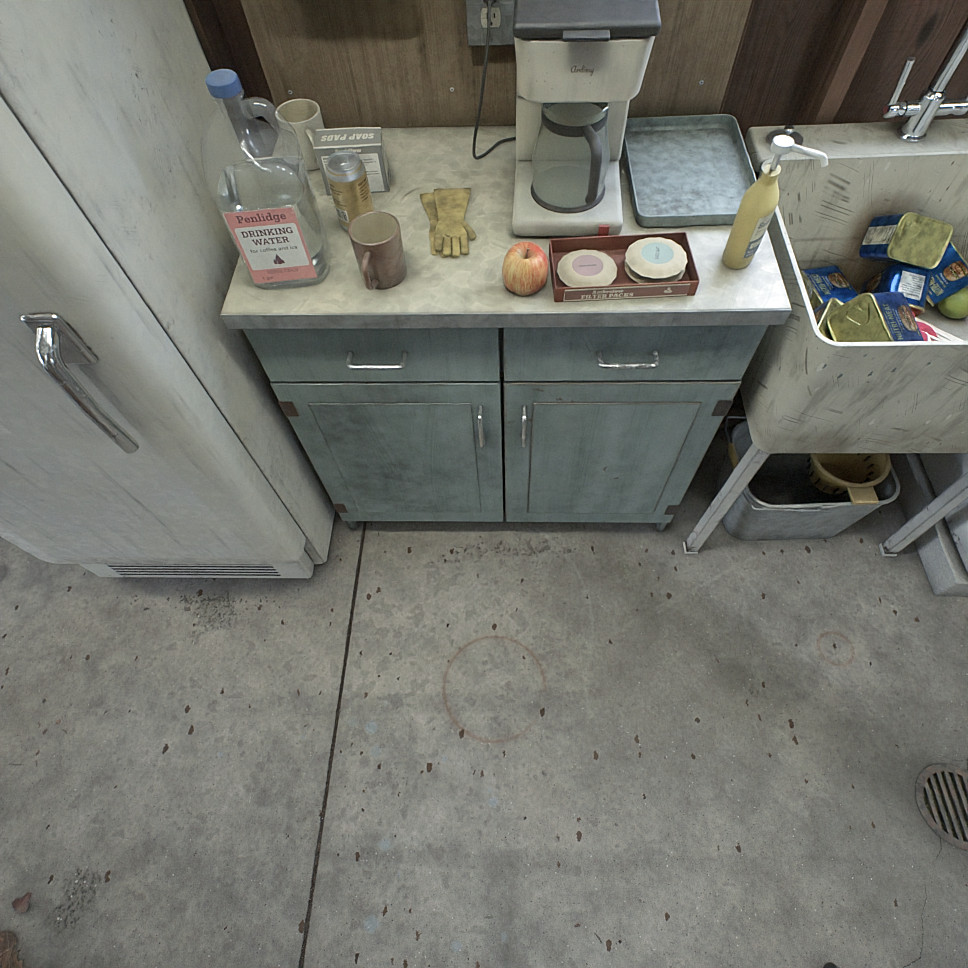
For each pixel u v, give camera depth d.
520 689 1.563
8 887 1.391
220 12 1.194
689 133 1.214
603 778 1.454
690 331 1.050
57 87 0.709
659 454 1.378
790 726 1.499
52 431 1.005
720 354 1.098
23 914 1.365
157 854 1.410
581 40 0.793
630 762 1.470
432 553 1.762
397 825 1.420
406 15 1.098
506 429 1.313
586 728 1.511
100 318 0.802
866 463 1.615
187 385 0.979
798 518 1.601
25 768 1.512
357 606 1.689
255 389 1.235
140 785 1.483
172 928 1.340
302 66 1.174
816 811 1.408
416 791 1.454
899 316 1.015
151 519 1.278
